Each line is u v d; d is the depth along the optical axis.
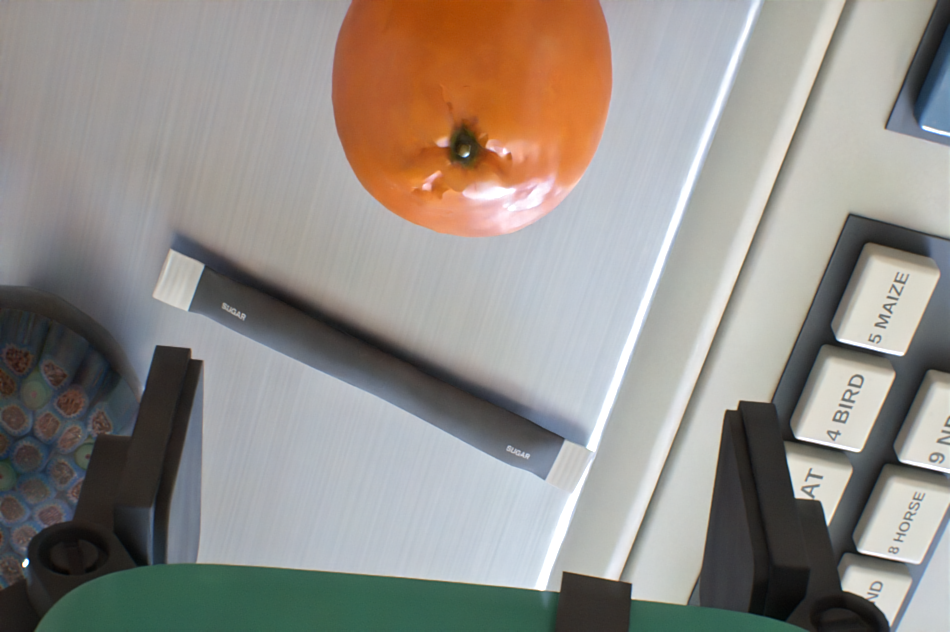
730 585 0.279
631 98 0.440
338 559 0.503
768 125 0.464
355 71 0.400
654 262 0.459
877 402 0.505
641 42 0.434
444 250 0.461
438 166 0.392
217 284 0.463
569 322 0.467
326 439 0.487
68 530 0.256
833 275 0.492
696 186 0.473
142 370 0.482
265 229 0.462
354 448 0.488
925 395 0.508
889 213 0.486
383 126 0.396
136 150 0.455
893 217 0.487
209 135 0.452
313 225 0.460
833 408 0.504
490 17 0.389
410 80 0.390
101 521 0.267
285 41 0.440
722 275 0.483
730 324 0.497
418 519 0.496
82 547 0.253
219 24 0.439
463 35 0.388
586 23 0.399
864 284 0.486
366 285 0.467
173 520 0.265
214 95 0.447
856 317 0.491
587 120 0.403
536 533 0.495
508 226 0.412
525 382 0.476
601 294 0.463
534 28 0.390
